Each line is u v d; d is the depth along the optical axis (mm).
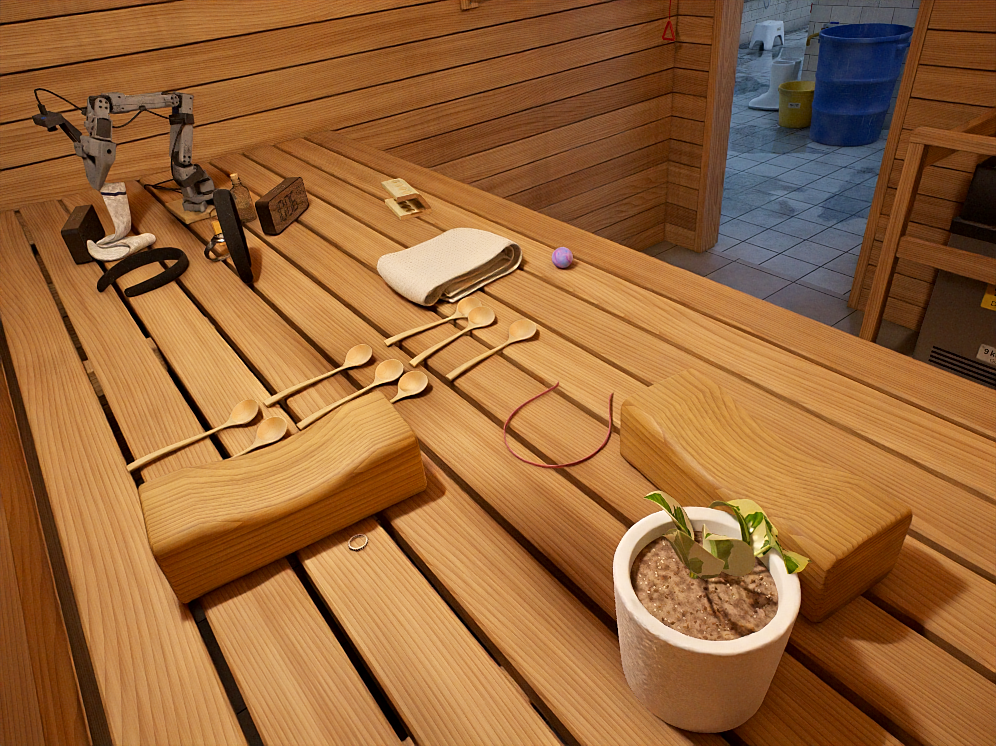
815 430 767
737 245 3199
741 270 2990
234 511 629
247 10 1807
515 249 1166
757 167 4040
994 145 1620
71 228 1313
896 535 562
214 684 571
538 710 580
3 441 787
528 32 2359
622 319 1018
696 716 488
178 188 1589
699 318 987
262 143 1969
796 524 552
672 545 467
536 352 949
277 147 1971
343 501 677
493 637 585
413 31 2106
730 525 522
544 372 907
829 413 789
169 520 616
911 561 613
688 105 2881
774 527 507
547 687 543
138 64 1709
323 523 677
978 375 1987
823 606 552
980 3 1951
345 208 1490
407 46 2114
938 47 2075
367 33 2023
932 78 2120
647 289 1087
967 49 2018
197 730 539
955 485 696
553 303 1060
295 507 650
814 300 2727
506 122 2457
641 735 507
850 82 3980
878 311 2027
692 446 656
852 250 3056
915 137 1749
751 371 869
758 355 897
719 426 675
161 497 642
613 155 2858
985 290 1880
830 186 3699
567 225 1309
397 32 2077
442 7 2131
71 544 719
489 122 2413
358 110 2103
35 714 354
